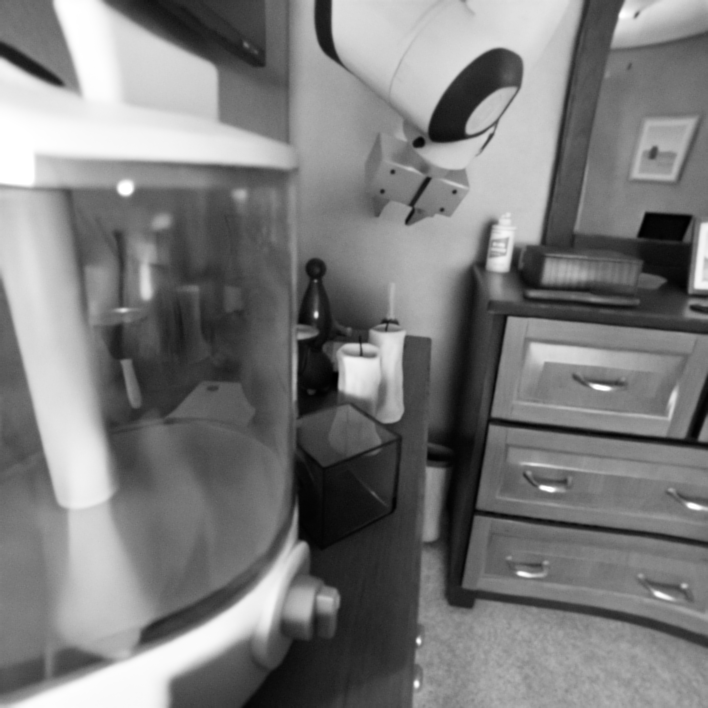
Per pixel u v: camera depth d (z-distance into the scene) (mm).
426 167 503
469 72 331
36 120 112
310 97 1260
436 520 1361
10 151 119
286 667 263
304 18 1193
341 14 353
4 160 119
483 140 475
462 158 480
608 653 1090
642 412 913
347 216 1355
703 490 944
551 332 882
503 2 343
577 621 1161
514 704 969
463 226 1312
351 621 294
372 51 355
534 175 1236
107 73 143
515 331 892
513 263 1325
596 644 1106
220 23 655
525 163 1230
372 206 1334
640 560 1033
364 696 249
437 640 1098
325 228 1378
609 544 1026
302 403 579
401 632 288
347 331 799
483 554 1091
